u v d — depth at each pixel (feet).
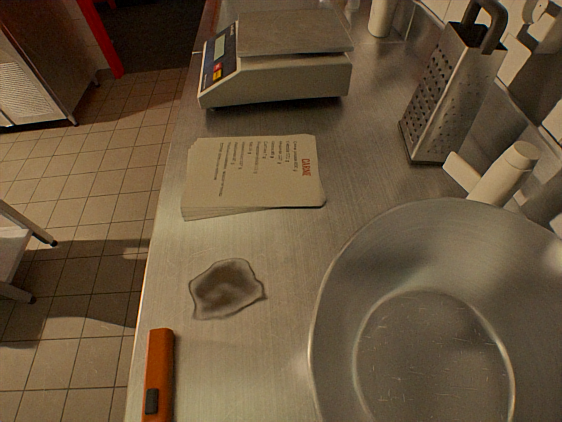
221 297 1.140
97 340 3.730
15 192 5.260
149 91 7.088
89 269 4.332
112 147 5.918
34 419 3.177
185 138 1.676
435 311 1.092
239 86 1.671
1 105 5.339
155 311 1.108
